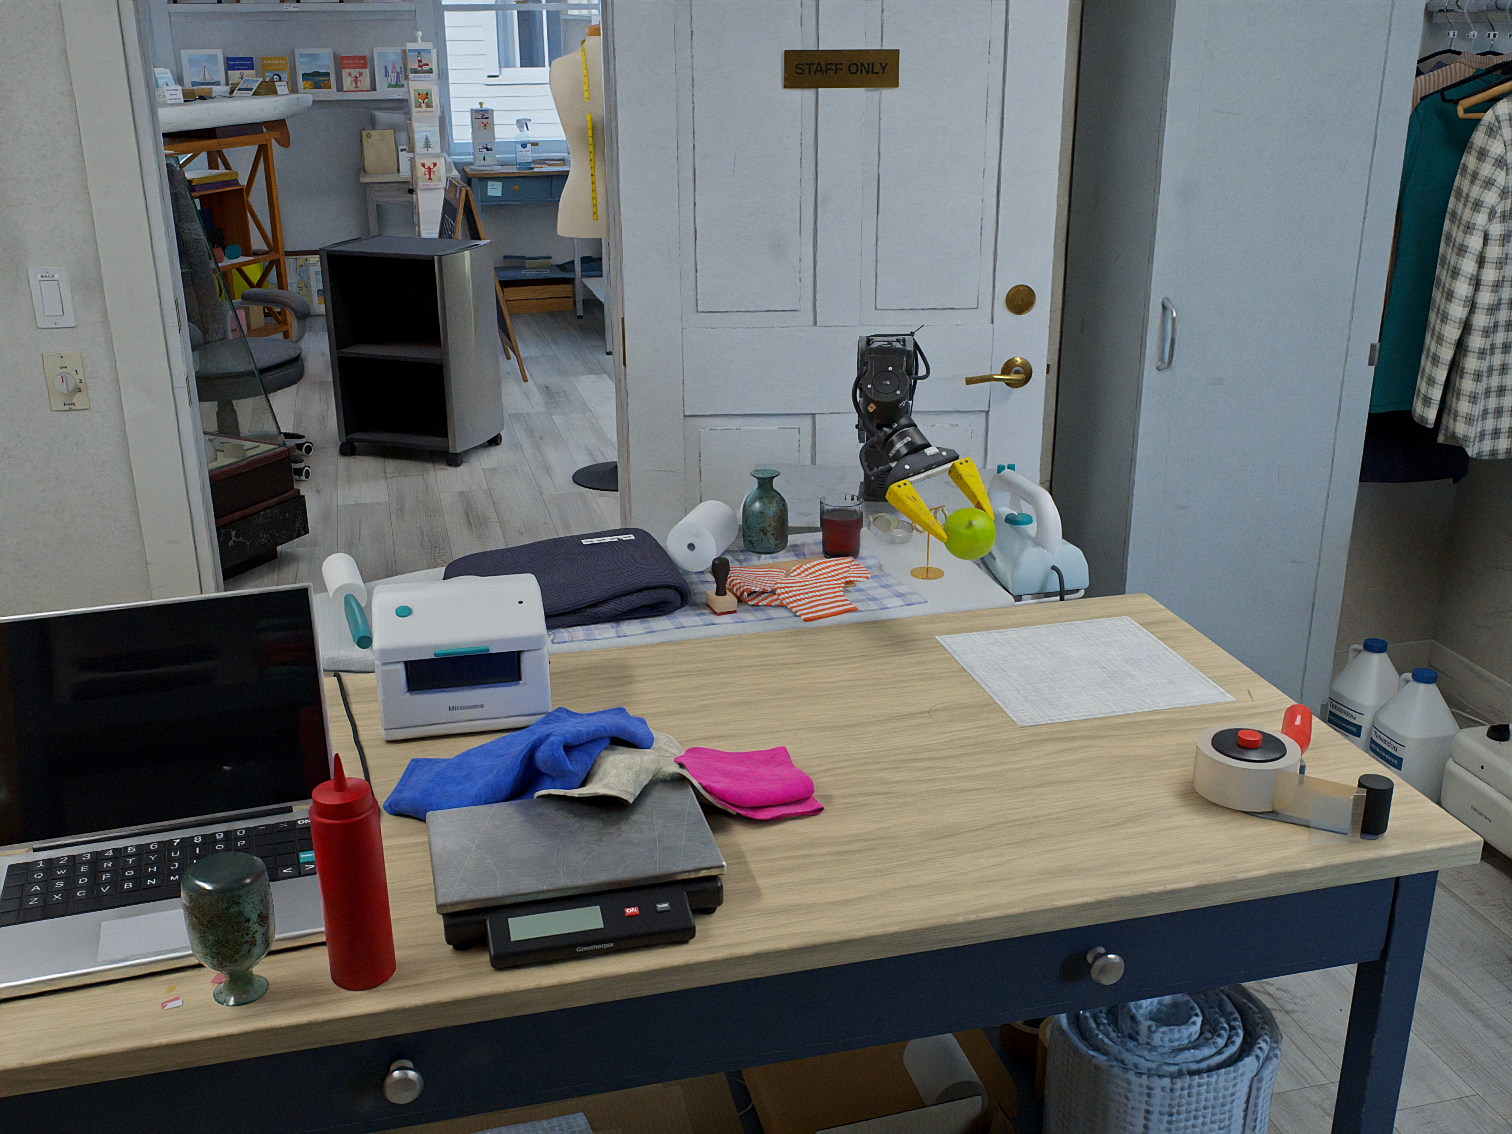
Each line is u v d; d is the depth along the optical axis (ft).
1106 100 10.232
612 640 6.529
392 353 19.232
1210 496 10.576
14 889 4.595
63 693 4.824
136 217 9.384
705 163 9.772
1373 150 9.967
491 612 5.648
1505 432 10.324
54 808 4.825
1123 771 5.392
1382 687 11.467
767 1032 4.611
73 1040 4.020
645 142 9.691
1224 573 10.823
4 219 9.258
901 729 5.712
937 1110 5.778
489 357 19.675
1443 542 12.798
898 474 6.369
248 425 21.366
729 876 4.757
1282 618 11.083
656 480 10.481
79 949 4.311
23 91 9.051
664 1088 6.633
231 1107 4.238
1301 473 10.698
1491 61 10.529
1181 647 6.421
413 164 24.717
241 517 15.397
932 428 10.455
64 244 9.388
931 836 4.979
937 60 9.611
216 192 25.055
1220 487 10.571
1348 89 9.792
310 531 17.055
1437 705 10.983
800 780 5.150
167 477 9.960
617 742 5.482
